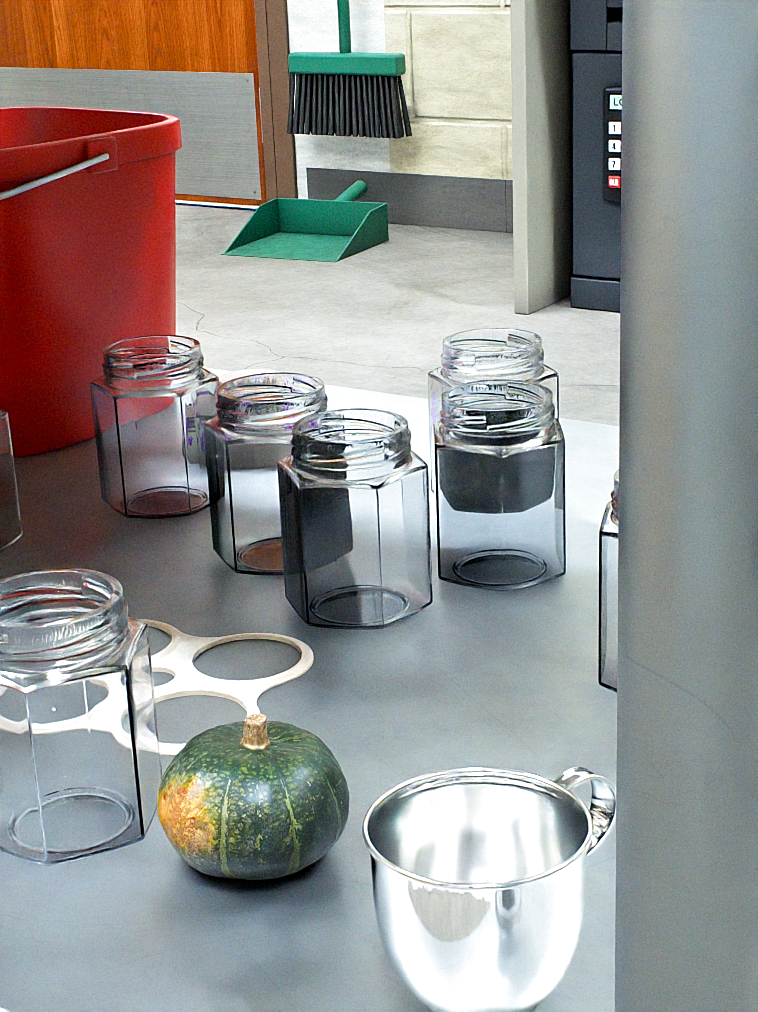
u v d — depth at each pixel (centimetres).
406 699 78.9
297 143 340.0
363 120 321.7
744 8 33.9
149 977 59.3
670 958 41.8
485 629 86.1
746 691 39.2
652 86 35.2
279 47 333.8
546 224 257.1
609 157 247.4
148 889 64.6
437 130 321.3
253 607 90.0
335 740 75.4
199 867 63.8
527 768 72.3
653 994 42.5
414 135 324.4
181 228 337.3
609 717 76.4
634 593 39.3
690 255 35.8
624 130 36.4
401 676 81.3
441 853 59.8
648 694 39.8
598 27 243.6
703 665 38.9
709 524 37.7
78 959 60.5
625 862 42.2
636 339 37.3
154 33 351.7
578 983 58.0
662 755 40.0
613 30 242.5
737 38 34.1
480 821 59.6
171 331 124.1
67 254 113.5
